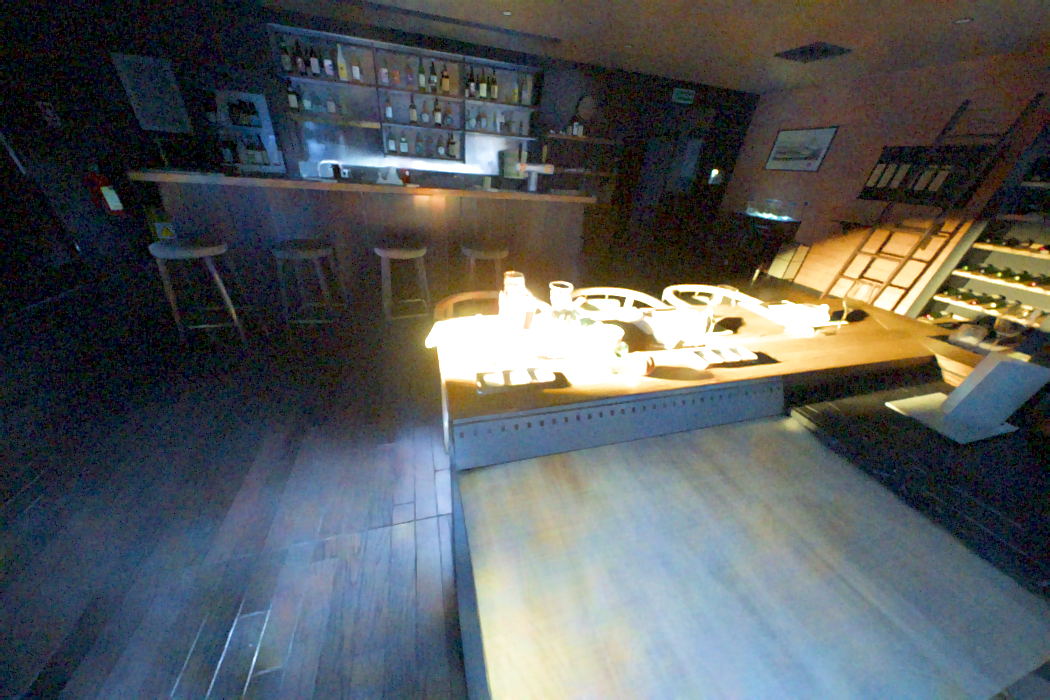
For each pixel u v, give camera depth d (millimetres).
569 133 4378
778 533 619
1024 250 2610
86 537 1163
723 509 656
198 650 928
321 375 2082
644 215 7686
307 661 924
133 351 2163
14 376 1868
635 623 480
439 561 1177
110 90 3192
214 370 2049
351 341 2477
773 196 4853
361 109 3748
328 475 1452
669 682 426
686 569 551
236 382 1963
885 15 2437
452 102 3941
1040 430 727
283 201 2233
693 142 6128
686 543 590
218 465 1457
